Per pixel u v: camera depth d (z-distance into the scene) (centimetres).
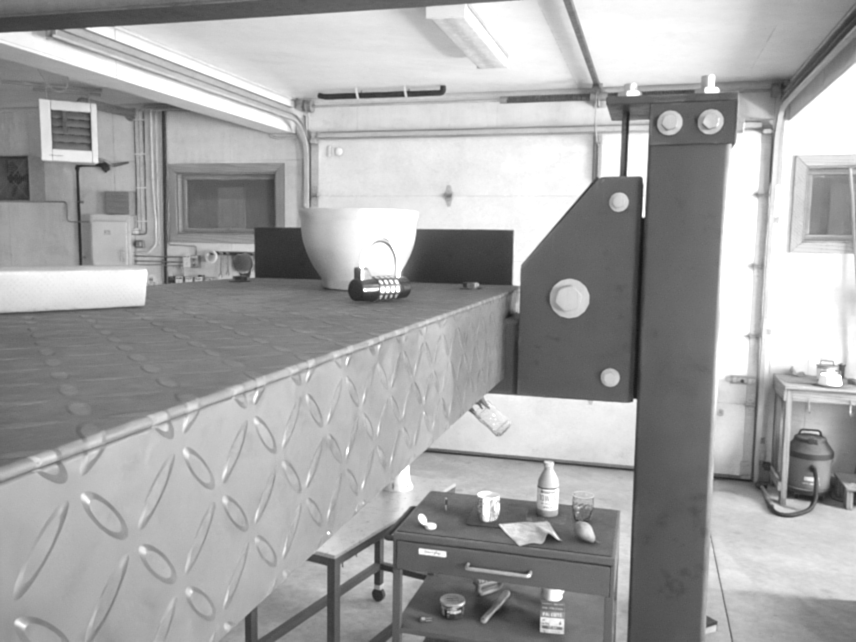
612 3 402.2
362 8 201.5
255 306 78.0
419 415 66.3
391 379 58.5
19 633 24.3
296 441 42.9
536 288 102.9
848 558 470.0
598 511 308.0
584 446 647.7
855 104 575.0
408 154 662.8
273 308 76.1
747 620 390.5
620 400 101.4
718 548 481.2
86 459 26.8
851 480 569.4
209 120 715.2
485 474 624.0
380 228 99.7
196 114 718.0
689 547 99.7
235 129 709.2
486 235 121.3
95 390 35.0
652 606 101.7
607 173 620.9
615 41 478.0
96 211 756.9
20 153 773.2
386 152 667.8
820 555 473.6
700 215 95.3
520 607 304.6
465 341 81.9
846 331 591.5
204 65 550.0
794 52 501.7
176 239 734.5
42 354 45.2
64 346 48.5
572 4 386.1
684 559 100.0
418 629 286.3
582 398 102.7
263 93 633.5
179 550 32.5
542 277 102.5
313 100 684.9
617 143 616.7
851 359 592.6
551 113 633.2
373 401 54.8
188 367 41.4
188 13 208.9
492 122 646.6
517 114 640.5
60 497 25.7
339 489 49.4
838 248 585.6
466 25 414.9
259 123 634.0
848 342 591.9
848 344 592.1
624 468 641.1
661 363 98.3
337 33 468.1
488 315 93.1
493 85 618.0
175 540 32.1
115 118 741.0
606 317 100.8
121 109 716.7
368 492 54.7
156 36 483.1
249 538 38.2
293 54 523.6
